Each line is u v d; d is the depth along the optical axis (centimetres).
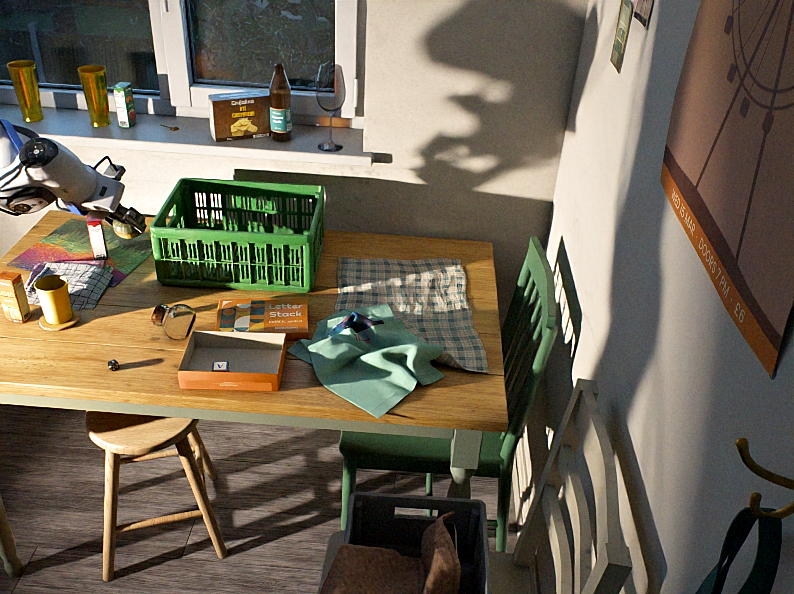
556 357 195.8
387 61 199.6
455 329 184.9
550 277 181.2
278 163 217.3
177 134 217.4
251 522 225.7
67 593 203.1
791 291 73.9
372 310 189.8
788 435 74.4
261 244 187.7
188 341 168.2
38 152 144.7
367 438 192.9
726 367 90.2
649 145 128.0
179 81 221.1
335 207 223.9
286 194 211.3
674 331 109.0
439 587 141.1
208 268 201.0
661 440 111.1
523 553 160.6
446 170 215.4
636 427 123.6
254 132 217.1
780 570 74.0
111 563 204.7
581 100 188.2
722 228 92.6
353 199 222.1
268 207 213.6
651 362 118.4
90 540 217.6
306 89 223.8
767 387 79.5
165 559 213.5
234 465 244.4
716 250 93.9
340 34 211.0
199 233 185.7
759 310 80.9
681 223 107.4
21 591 202.9
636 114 137.5
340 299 193.6
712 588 81.0
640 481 119.4
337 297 194.6
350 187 220.1
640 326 125.5
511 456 188.7
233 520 226.0
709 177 98.3
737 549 78.6
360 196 221.4
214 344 173.7
